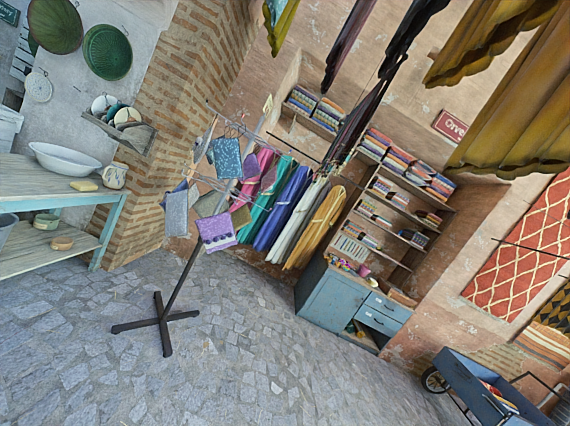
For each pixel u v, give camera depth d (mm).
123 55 1134
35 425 700
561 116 660
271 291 2331
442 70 732
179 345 1212
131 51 1080
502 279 2006
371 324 2115
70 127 1226
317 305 2070
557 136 628
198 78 1258
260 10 1443
